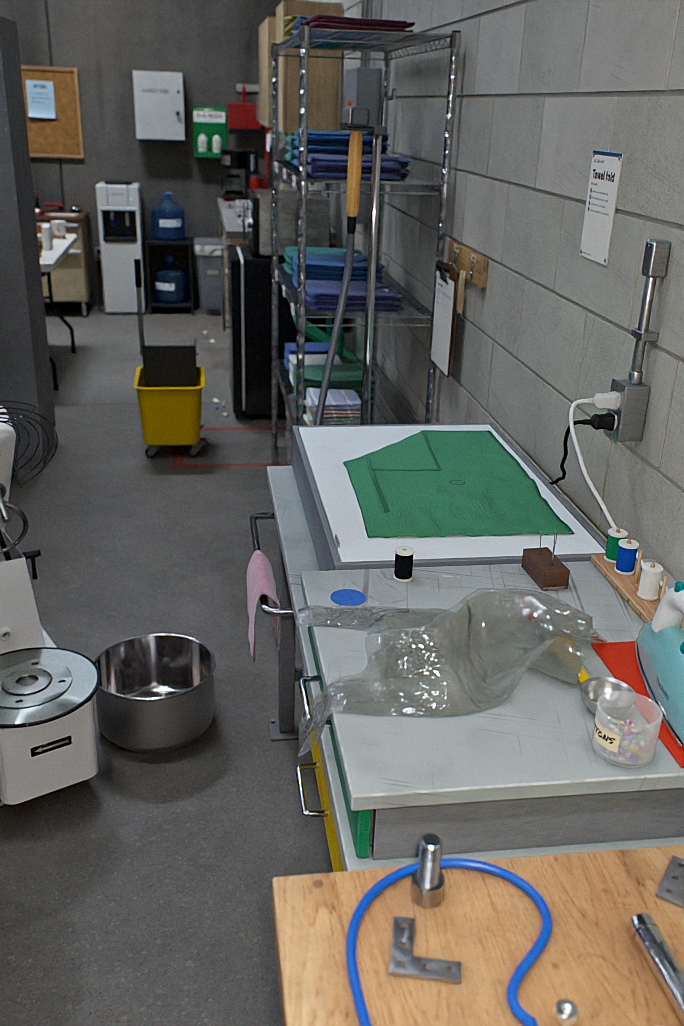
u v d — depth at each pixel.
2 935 1.944
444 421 3.116
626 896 0.891
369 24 2.817
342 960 0.814
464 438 2.239
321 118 5.133
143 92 7.120
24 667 2.320
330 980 0.795
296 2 4.902
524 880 0.893
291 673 2.508
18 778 2.196
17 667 2.319
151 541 3.682
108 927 1.968
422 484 1.955
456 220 2.909
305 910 0.862
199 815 2.280
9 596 2.354
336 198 5.316
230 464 4.494
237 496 4.132
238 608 3.215
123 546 3.633
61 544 3.632
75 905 2.019
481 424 2.348
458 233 2.890
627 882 0.907
